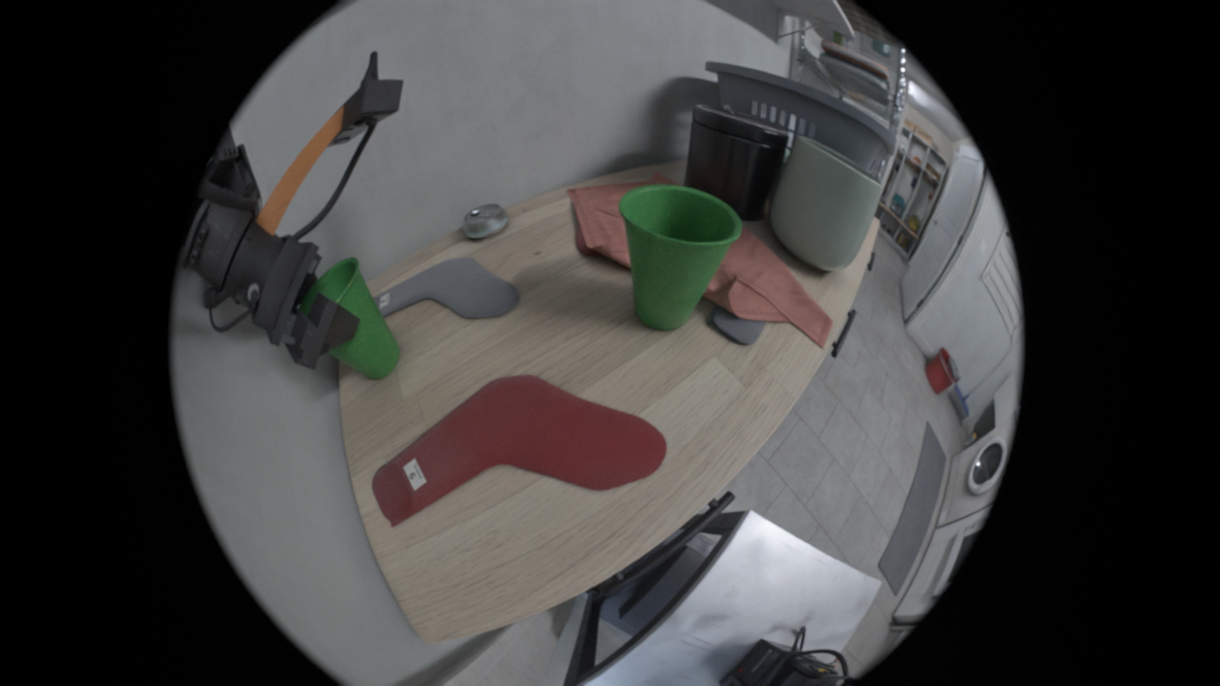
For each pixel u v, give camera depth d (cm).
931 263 96.5
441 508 15.3
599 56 26.6
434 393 20.8
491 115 27.4
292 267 8.9
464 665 8.5
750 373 20.9
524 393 20.2
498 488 16.5
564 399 19.8
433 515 14.9
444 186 31.4
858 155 19.7
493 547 14.0
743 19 22.8
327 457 15.6
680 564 52.9
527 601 11.8
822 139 22.8
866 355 119.6
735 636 17.2
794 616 16.5
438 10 9.3
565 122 34.4
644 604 46.7
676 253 15.3
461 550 13.6
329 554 8.4
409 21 8.5
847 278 28.4
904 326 131.7
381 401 20.2
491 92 24.5
